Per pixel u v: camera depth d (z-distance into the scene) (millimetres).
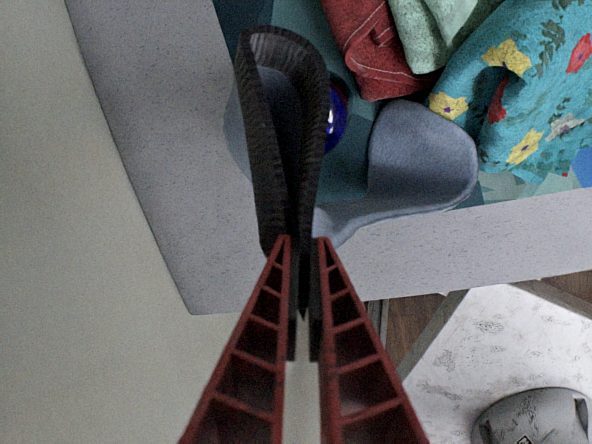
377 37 241
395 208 217
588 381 448
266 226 115
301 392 730
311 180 102
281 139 173
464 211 311
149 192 384
